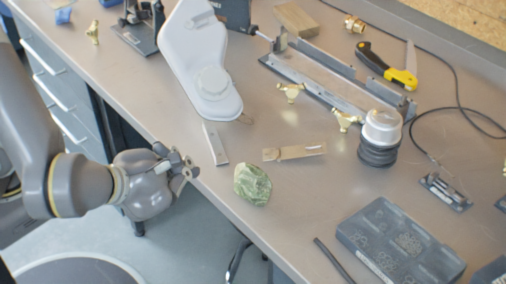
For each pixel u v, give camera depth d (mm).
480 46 1471
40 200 676
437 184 1135
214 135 1258
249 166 1109
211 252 2098
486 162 1199
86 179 712
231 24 1583
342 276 993
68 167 681
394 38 1560
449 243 1043
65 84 1817
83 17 1659
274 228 1073
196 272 2034
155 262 2067
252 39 1563
